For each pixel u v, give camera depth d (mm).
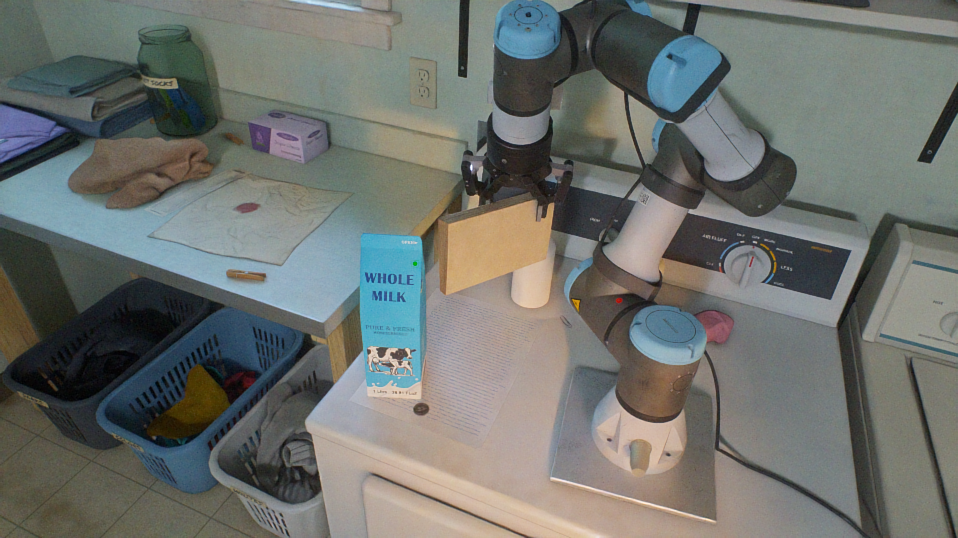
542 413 878
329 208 1316
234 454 1610
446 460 805
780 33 1069
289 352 1846
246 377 2019
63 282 2071
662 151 740
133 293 2097
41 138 1430
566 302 1090
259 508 1558
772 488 793
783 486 796
